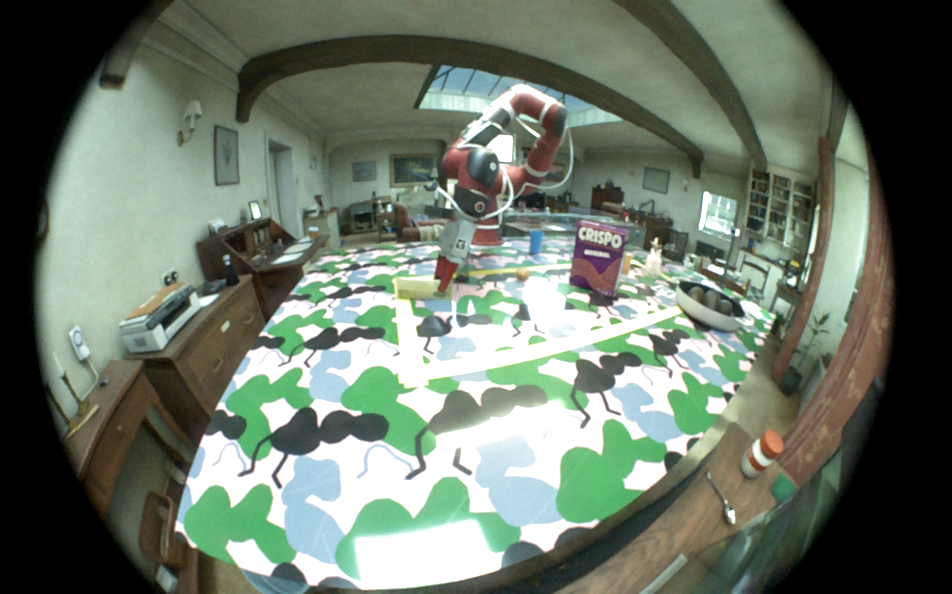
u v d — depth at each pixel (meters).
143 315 0.386
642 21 0.587
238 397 0.297
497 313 0.608
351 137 4.797
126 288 0.381
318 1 0.630
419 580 0.122
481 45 1.583
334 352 0.450
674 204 4.316
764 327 0.451
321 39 1.120
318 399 0.336
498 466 0.256
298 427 0.279
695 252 3.902
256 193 1.884
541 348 0.477
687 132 2.517
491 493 0.222
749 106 0.835
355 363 0.426
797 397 0.632
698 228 3.822
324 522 0.163
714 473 0.217
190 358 0.562
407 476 0.239
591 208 6.627
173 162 0.626
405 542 0.162
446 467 0.255
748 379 1.112
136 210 0.407
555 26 1.132
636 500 0.685
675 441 0.237
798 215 1.281
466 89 3.615
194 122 0.699
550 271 0.892
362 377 0.394
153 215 0.553
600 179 6.481
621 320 0.567
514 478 0.239
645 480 0.199
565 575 0.241
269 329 0.503
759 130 1.067
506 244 1.210
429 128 5.246
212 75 0.645
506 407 0.345
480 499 0.215
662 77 1.353
